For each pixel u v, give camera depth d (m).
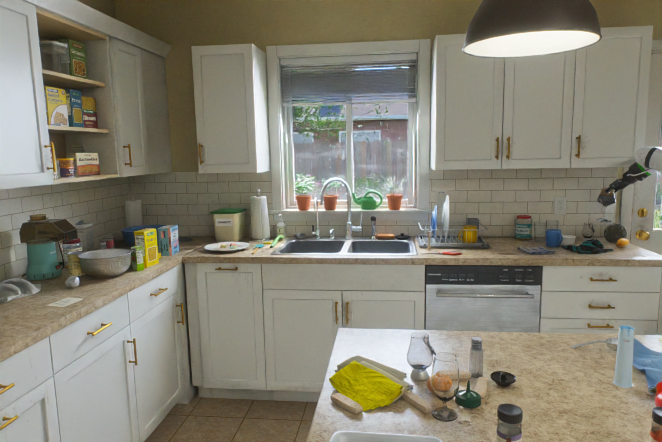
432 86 3.002
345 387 1.189
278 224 3.272
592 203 3.100
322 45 3.136
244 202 3.356
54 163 2.140
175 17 3.231
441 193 3.191
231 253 2.849
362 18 3.099
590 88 2.715
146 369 2.417
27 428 1.624
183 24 3.232
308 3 3.123
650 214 3.081
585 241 2.755
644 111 2.694
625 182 2.725
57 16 2.247
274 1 3.145
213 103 2.966
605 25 2.948
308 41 3.158
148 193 3.426
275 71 3.194
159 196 3.418
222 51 2.906
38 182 2.093
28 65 2.048
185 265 2.827
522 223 3.167
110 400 2.105
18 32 1.993
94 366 1.992
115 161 2.733
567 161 2.778
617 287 2.553
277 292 2.768
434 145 2.877
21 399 1.587
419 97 3.117
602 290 2.564
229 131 2.980
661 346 1.423
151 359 2.467
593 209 3.104
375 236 3.195
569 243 2.906
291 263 2.724
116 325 2.138
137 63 2.917
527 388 1.191
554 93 2.740
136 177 3.417
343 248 2.919
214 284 2.812
